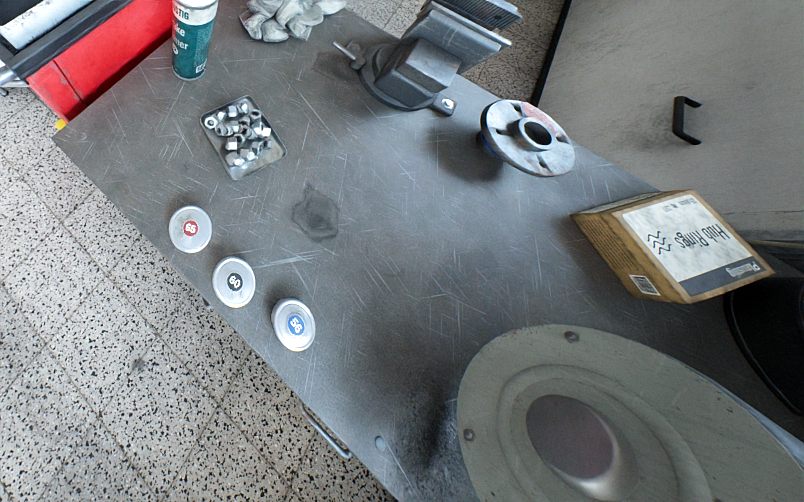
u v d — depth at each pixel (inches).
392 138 19.57
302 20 23.64
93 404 37.26
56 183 49.60
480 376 12.36
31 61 14.69
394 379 13.82
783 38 33.73
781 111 29.86
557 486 8.88
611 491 8.00
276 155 18.59
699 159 32.56
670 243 15.38
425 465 12.55
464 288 15.69
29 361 38.90
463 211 17.56
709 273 14.78
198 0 13.72
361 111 20.41
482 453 10.72
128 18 19.22
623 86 46.00
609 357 9.78
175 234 15.50
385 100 20.41
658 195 17.18
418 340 14.56
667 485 7.50
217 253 15.94
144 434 36.22
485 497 9.92
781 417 13.81
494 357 12.41
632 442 8.34
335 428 12.96
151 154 18.33
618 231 15.85
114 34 19.16
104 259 44.74
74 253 44.93
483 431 11.10
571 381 10.11
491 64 65.66
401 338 14.56
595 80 51.09
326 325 14.67
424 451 12.75
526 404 10.64
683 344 14.97
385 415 13.23
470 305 15.34
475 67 65.07
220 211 16.95
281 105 20.35
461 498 12.15
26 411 36.70
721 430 7.41
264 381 39.02
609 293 15.89
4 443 35.34
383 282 15.65
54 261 44.32
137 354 39.73
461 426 11.75
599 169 19.20
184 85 20.75
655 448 7.99
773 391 14.18
